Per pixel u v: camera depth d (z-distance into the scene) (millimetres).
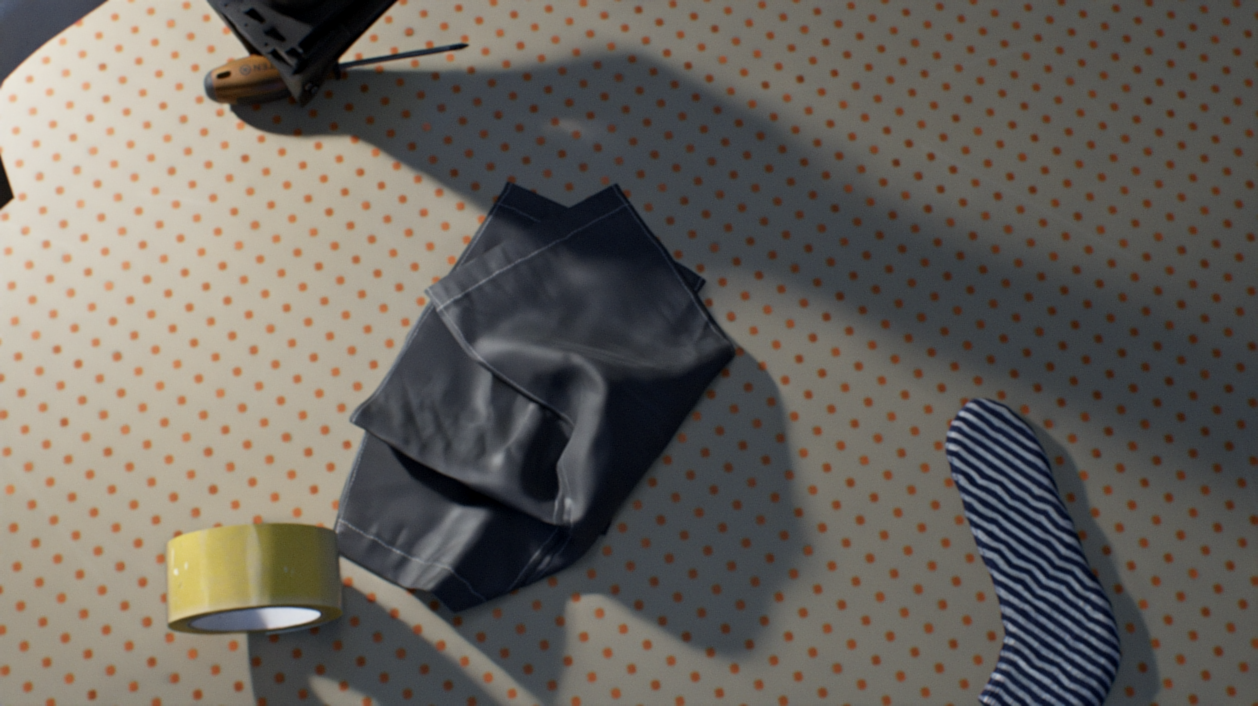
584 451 989
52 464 1021
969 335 1067
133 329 1051
